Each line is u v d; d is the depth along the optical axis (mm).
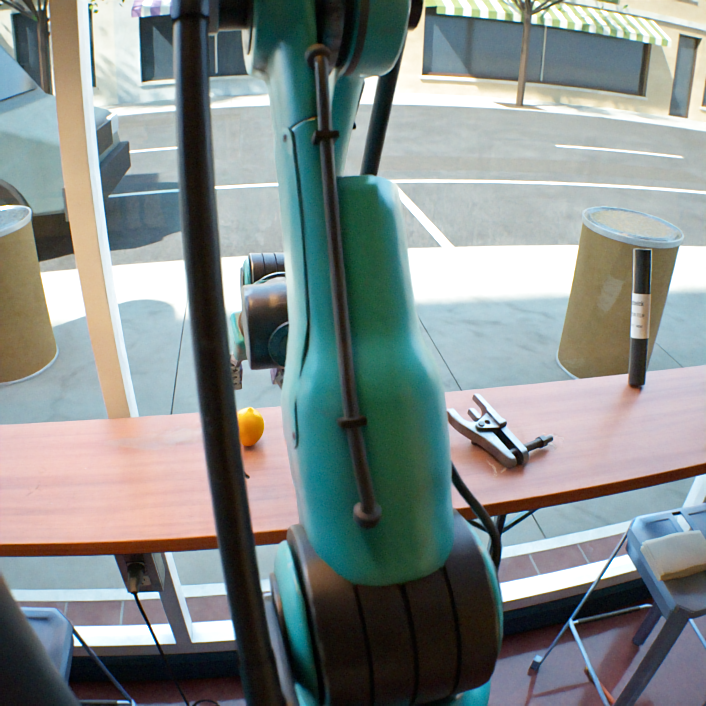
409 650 262
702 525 1325
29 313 3052
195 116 223
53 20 798
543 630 1899
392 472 269
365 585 270
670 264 2886
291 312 308
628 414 1212
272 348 537
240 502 227
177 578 1547
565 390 1290
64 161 921
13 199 4345
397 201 293
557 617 1896
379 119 432
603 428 1169
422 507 275
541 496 1001
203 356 224
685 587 1161
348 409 260
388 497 269
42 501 936
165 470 1031
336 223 271
